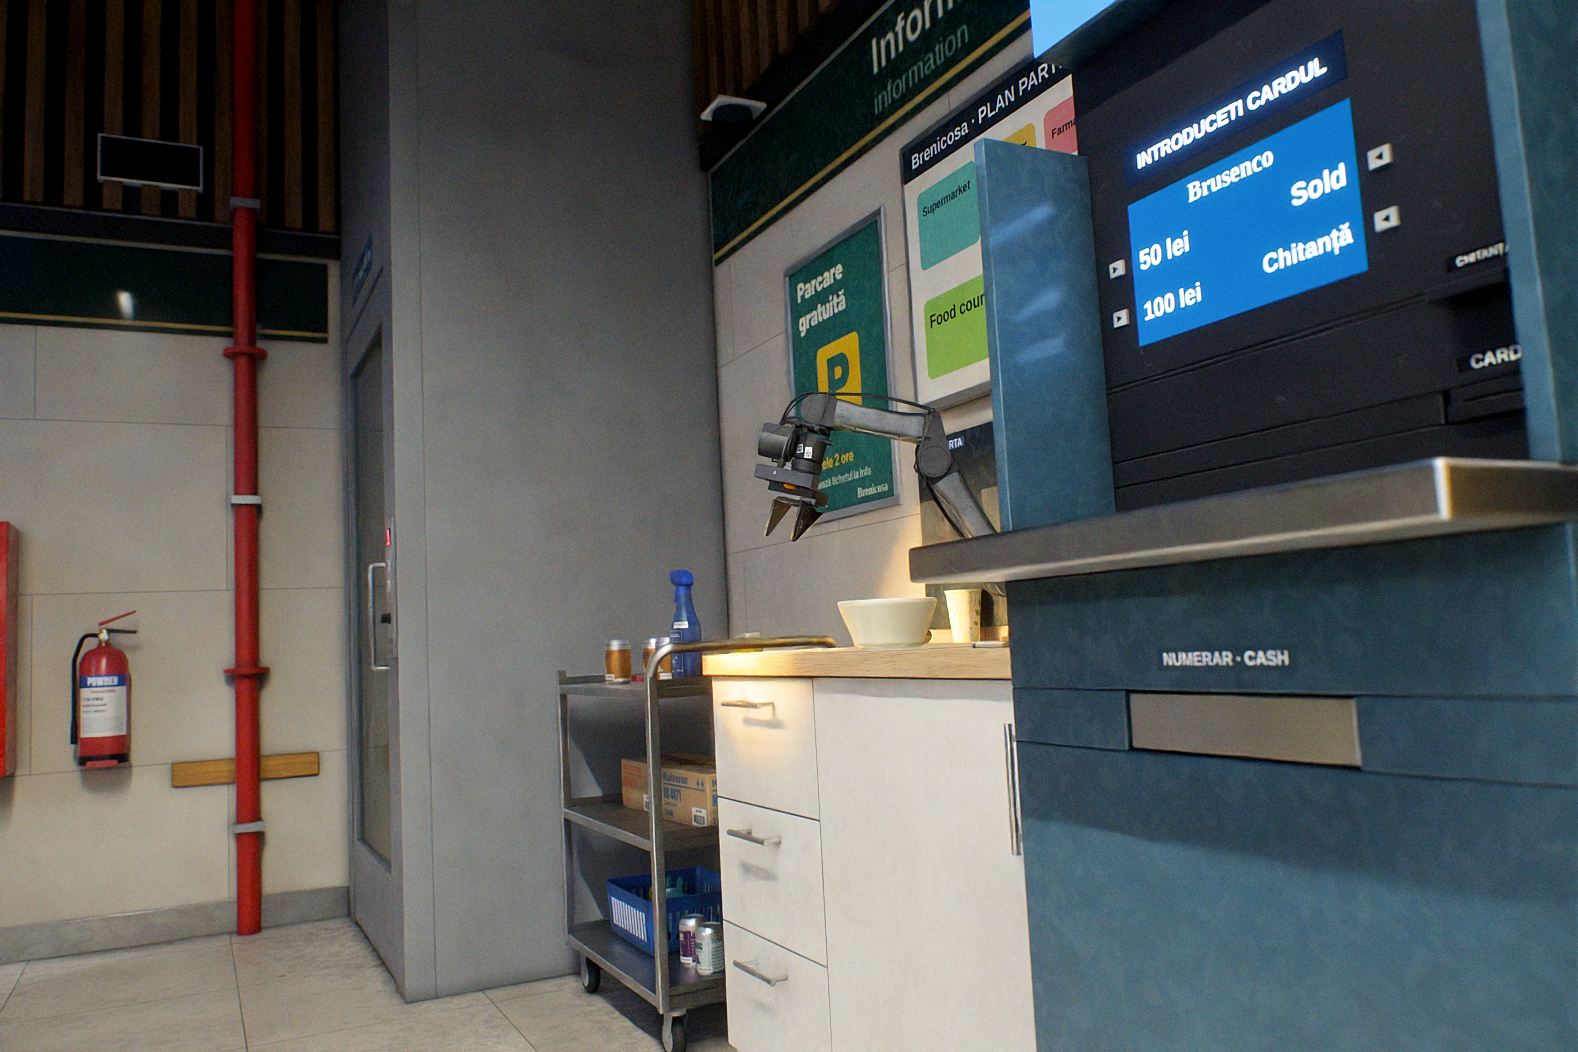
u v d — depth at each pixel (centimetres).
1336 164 112.3
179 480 415.2
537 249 352.9
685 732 357.3
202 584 414.9
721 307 373.2
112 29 417.6
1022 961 154.7
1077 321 139.9
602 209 364.0
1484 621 83.4
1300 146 116.0
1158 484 133.3
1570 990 77.9
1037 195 139.2
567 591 345.4
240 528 414.1
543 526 344.2
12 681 375.9
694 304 374.8
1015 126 235.2
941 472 217.5
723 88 367.3
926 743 175.0
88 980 350.5
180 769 403.4
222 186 428.8
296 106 444.0
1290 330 117.2
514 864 329.5
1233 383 123.7
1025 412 134.7
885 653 181.5
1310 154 115.0
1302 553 97.2
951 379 255.1
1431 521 73.6
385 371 342.5
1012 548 110.9
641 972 277.6
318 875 421.5
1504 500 75.2
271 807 417.0
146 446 411.6
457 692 327.7
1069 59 143.5
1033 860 128.3
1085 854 120.8
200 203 427.9
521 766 333.5
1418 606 87.9
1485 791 83.3
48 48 410.5
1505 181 81.9
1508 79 81.7
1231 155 123.8
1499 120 82.3
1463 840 84.7
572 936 315.8
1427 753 87.2
